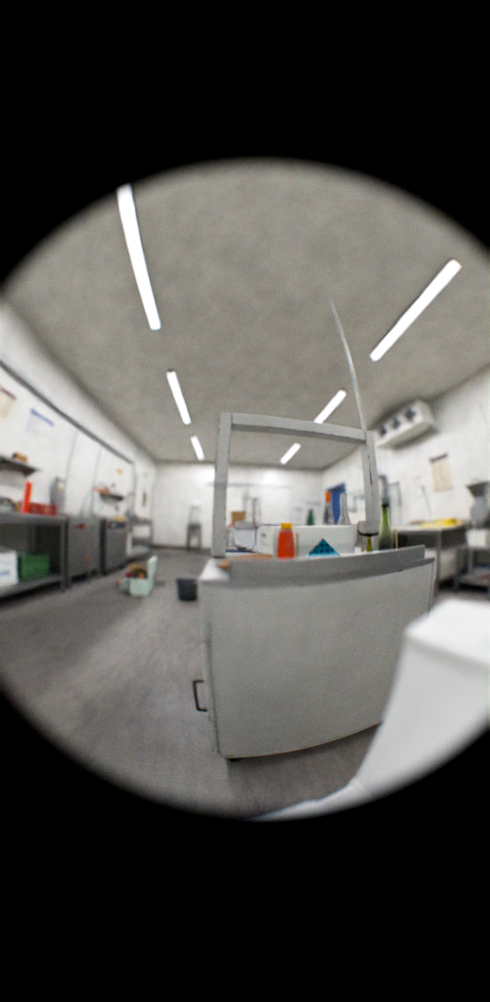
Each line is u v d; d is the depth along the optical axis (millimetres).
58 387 1840
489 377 1492
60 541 1588
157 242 771
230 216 657
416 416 2690
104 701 483
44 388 1583
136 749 295
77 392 2283
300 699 409
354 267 1010
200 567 4001
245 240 871
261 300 1477
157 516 6199
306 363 2357
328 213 586
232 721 366
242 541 1450
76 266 687
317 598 475
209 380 2734
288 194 476
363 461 990
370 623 483
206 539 6333
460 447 2187
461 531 2127
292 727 382
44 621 880
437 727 80
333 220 636
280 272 1169
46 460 1861
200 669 946
